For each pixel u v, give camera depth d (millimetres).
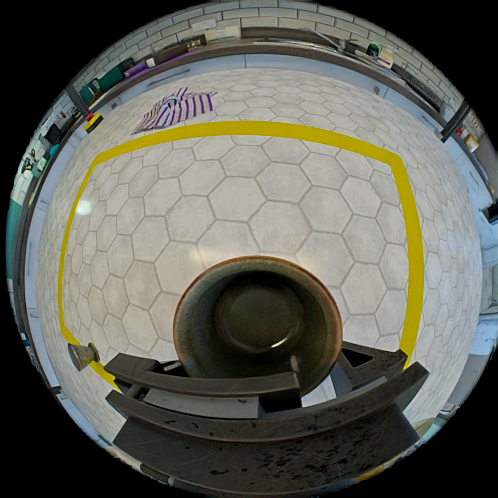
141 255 150
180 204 160
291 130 181
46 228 177
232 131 182
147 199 164
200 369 70
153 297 140
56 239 164
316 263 145
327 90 219
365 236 149
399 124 204
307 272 74
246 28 227
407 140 190
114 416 84
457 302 121
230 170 167
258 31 257
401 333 125
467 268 131
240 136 179
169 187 166
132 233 155
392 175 166
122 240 154
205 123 189
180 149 179
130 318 135
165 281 144
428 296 131
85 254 152
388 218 153
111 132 222
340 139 178
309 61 246
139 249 151
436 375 93
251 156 171
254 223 153
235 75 241
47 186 256
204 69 295
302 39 290
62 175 224
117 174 179
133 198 166
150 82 284
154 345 130
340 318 69
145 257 149
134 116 225
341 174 165
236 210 157
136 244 152
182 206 160
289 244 149
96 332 128
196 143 180
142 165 177
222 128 184
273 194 159
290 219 154
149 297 140
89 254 152
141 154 184
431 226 150
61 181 214
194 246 150
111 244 154
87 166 200
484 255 755
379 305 134
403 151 180
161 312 137
